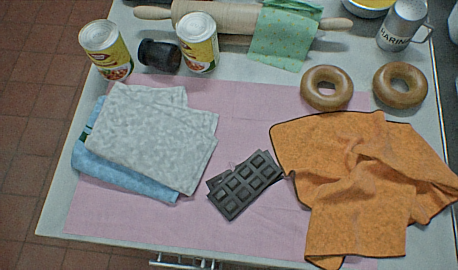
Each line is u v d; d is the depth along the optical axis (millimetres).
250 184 586
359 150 591
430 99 651
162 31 749
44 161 1595
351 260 544
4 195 1538
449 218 563
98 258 1410
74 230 584
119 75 684
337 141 621
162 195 586
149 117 594
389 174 594
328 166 605
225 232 570
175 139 587
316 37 722
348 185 552
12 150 1626
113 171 591
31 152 1617
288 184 596
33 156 1608
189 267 701
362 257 542
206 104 670
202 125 628
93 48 612
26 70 1810
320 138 626
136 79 701
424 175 559
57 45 1867
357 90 666
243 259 553
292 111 655
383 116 614
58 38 1886
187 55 655
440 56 689
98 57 626
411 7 621
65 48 1856
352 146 589
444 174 568
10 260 1424
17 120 1691
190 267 700
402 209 545
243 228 572
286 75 689
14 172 1581
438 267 535
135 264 1393
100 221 588
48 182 1553
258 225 573
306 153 616
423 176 558
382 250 545
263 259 552
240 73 696
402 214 542
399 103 621
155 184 589
